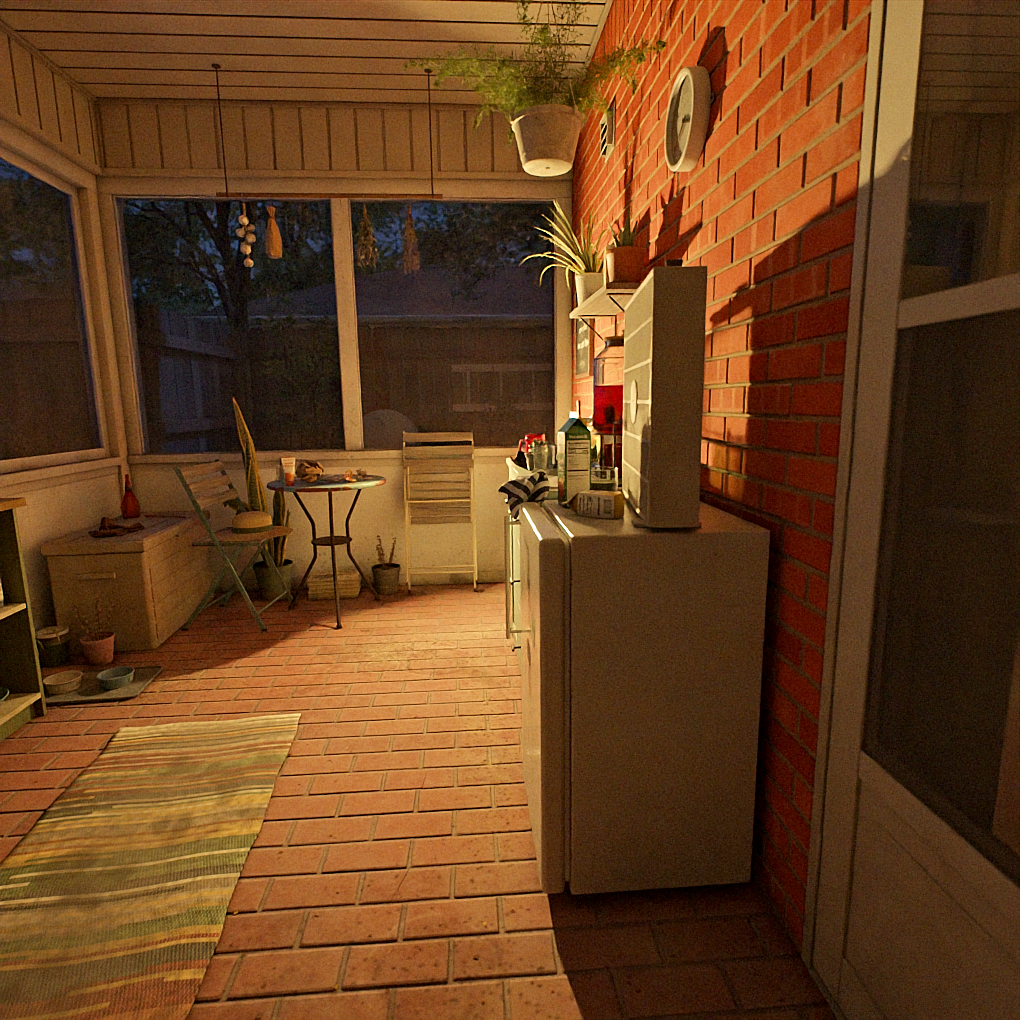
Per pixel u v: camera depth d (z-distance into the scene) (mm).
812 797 1219
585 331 3241
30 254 3023
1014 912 770
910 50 904
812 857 1223
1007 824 780
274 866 1553
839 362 1089
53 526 3032
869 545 1027
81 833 1674
